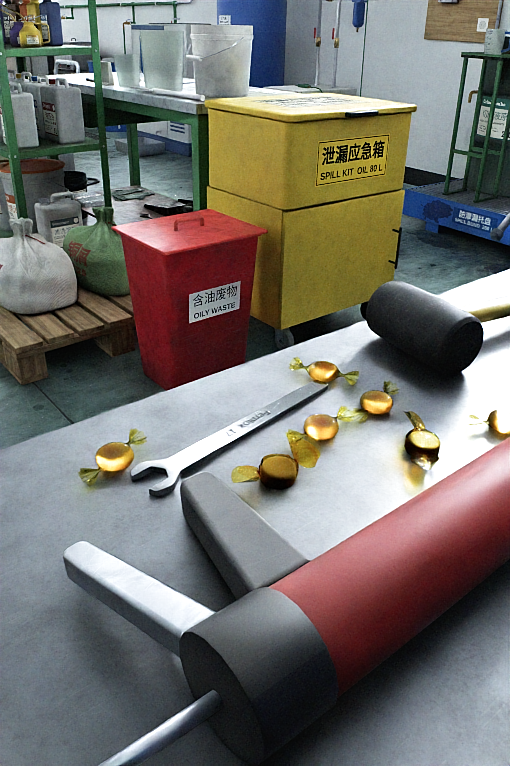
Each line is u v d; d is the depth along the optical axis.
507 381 0.555
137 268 2.027
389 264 2.591
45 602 0.336
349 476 0.436
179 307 1.970
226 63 2.442
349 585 0.277
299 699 0.245
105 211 2.528
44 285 2.336
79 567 0.327
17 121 2.664
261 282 2.343
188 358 2.092
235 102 2.215
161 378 2.180
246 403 0.515
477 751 0.269
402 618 0.281
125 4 7.299
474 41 4.249
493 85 3.646
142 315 2.122
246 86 2.547
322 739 0.274
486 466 0.354
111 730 0.275
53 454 0.450
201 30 2.397
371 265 2.521
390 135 2.289
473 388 0.543
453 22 4.323
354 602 0.272
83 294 2.553
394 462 0.450
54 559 0.363
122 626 0.324
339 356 0.589
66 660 0.305
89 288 2.543
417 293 0.574
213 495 0.370
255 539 0.331
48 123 2.860
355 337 0.625
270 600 0.267
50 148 2.752
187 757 0.266
